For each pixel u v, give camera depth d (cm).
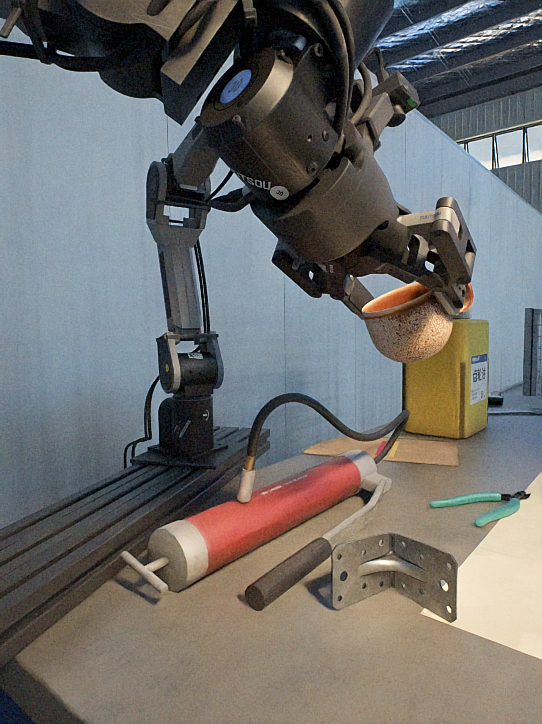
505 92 1410.6
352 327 397.5
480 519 56.2
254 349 304.5
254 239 300.3
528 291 882.5
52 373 205.0
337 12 22.6
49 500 206.2
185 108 25.7
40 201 198.3
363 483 65.8
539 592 42.6
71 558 41.5
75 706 30.5
